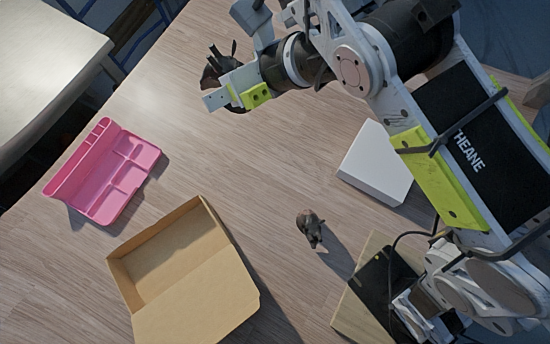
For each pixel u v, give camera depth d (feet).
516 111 0.675
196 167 2.384
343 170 2.171
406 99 0.639
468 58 0.669
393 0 0.680
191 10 2.877
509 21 6.188
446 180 0.647
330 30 0.689
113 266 2.017
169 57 2.713
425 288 1.178
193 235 2.212
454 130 0.642
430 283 1.104
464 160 0.652
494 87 0.671
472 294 0.853
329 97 2.565
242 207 2.277
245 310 1.637
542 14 6.190
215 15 2.855
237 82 1.114
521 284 0.636
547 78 2.400
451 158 0.641
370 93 0.690
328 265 2.140
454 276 0.859
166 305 1.841
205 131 2.481
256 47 1.139
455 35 0.669
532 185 0.668
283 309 2.056
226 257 1.931
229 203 2.289
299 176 2.348
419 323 1.472
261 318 2.041
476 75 0.672
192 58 2.707
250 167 2.377
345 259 2.151
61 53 2.620
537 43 6.005
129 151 2.402
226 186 2.331
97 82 5.154
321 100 2.558
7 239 2.235
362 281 2.020
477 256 0.677
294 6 0.761
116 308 2.074
